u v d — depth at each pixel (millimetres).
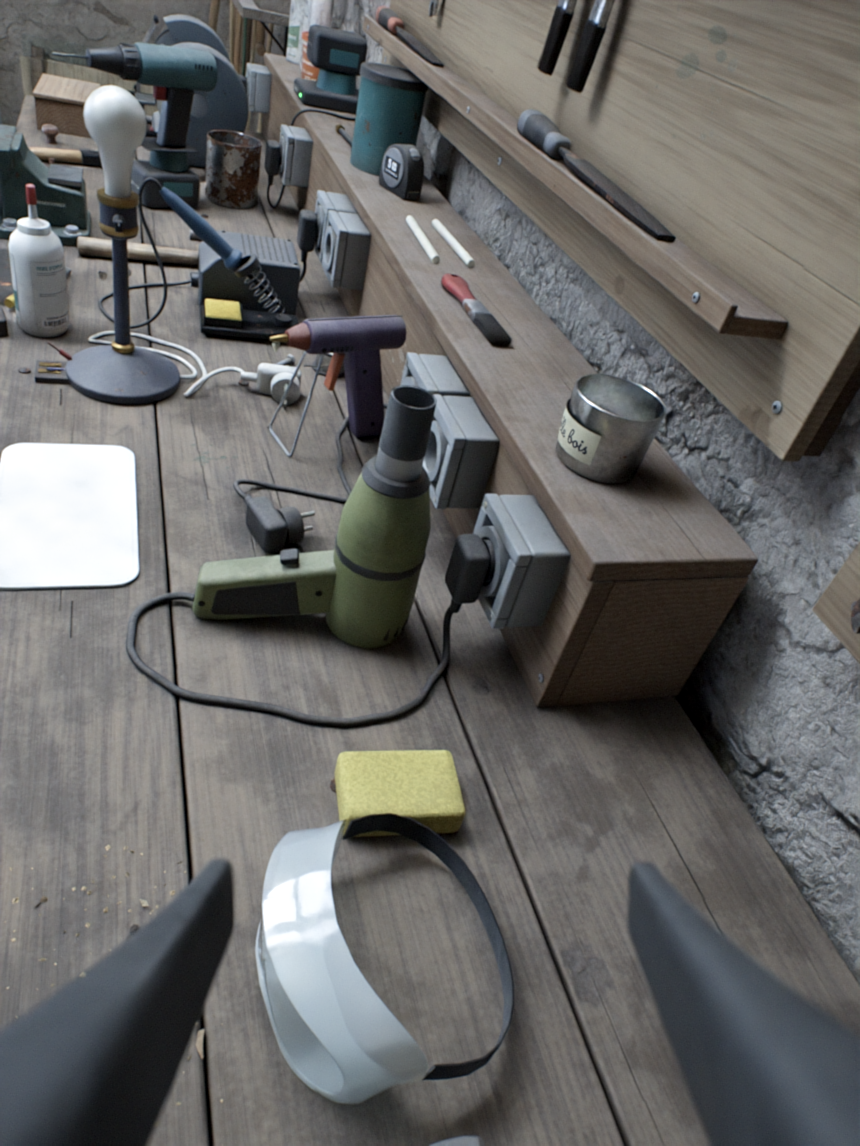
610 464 678
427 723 674
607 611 646
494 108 1024
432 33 1267
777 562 685
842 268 557
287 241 1224
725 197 663
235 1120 436
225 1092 444
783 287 607
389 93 1210
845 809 624
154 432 914
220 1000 479
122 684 638
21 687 616
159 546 770
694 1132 479
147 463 866
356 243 1143
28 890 503
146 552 760
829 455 638
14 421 873
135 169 1425
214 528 808
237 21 2973
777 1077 72
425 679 712
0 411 881
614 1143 466
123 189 839
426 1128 452
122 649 665
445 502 798
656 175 747
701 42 685
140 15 3415
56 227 1252
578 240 879
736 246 653
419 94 1229
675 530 661
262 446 939
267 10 1931
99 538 755
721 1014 83
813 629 649
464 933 542
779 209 609
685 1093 494
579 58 811
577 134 874
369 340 894
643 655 702
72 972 473
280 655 698
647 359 845
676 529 663
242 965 497
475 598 686
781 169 606
